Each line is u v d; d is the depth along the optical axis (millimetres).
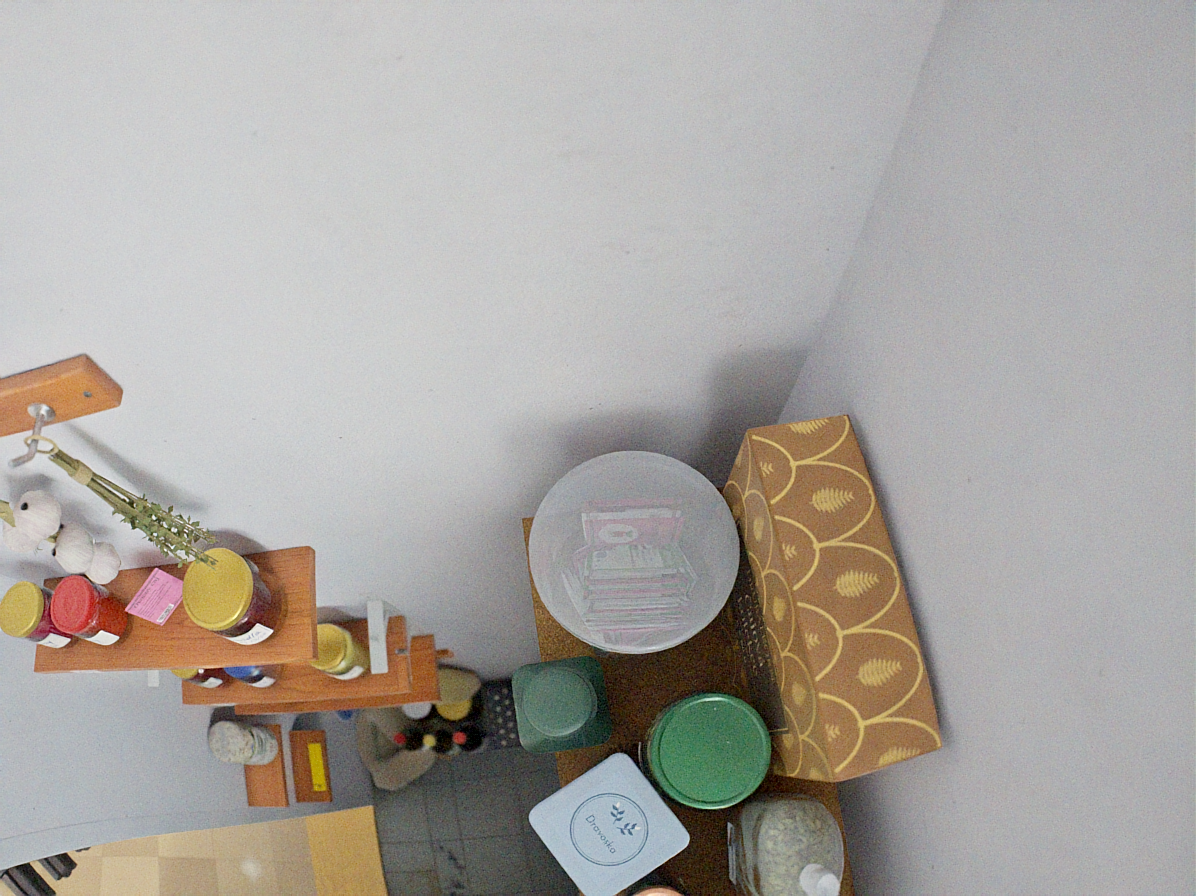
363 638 987
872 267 370
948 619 338
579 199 323
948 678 341
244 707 1118
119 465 463
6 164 211
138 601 592
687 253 374
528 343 431
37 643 627
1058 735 235
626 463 632
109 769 749
